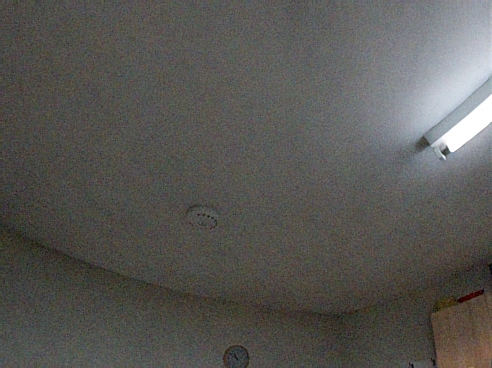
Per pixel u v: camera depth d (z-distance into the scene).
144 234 1.099
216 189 0.780
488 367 0.785
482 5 0.296
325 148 0.617
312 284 1.536
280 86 0.501
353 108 0.521
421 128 0.537
